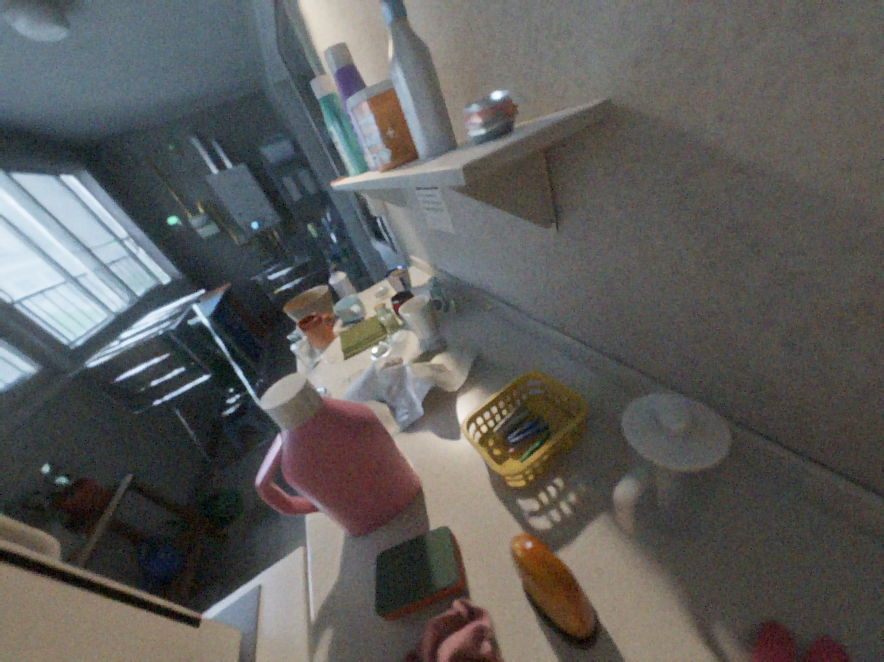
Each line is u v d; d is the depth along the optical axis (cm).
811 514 34.3
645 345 46.5
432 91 45.0
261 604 51.1
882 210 21.4
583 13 30.8
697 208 31.0
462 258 91.6
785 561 32.2
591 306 52.5
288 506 43.8
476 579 39.6
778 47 21.6
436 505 49.1
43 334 165.1
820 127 21.8
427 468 55.0
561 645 32.6
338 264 362.9
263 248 394.6
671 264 36.3
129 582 138.4
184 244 359.9
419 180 38.3
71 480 139.5
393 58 43.1
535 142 30.7
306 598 50.0
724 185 28.1
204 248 369.1
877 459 29.1
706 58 24.9
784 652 27.0
